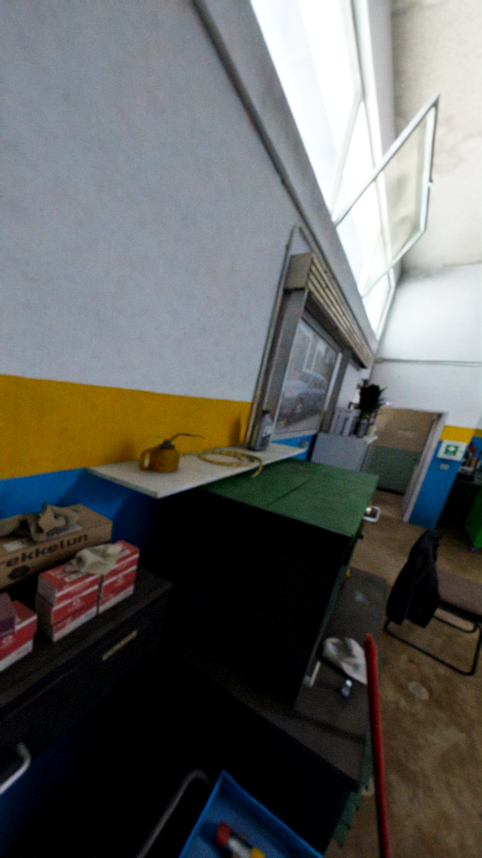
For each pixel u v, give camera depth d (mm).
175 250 756
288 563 670
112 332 675
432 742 1312
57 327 575
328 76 1459
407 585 1775
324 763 602
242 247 978
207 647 821
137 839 926
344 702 730
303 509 718
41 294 536
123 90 551
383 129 1764
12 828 869
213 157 771
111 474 686
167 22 581
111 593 539
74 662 447
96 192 563
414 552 1829
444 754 1270
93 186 556
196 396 1004
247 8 725
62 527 555
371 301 3883
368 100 1548
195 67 657
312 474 1107
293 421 1888
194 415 1025
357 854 951
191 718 794
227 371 1118
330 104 1591
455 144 2001
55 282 550
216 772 766
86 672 477
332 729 665
